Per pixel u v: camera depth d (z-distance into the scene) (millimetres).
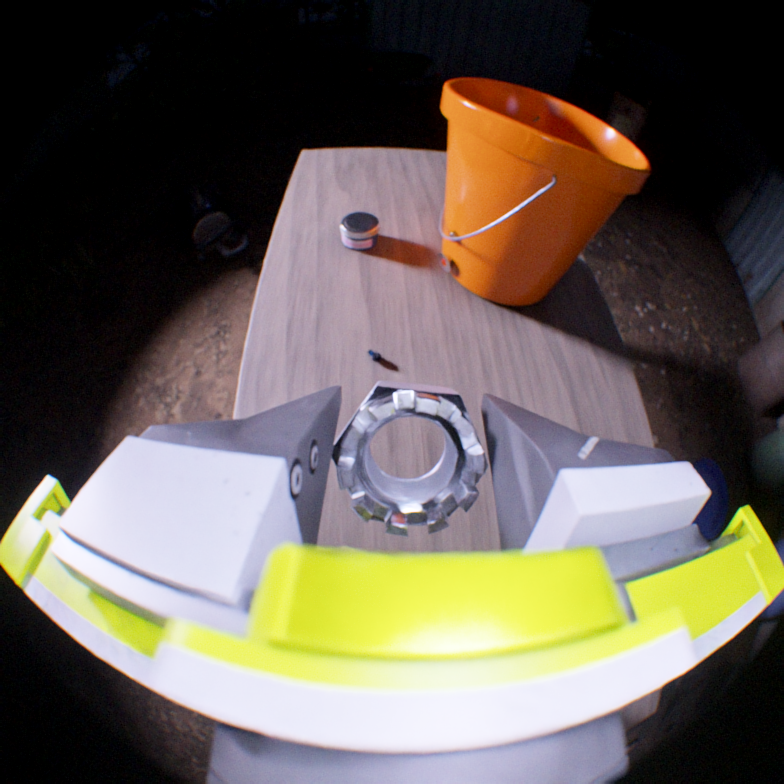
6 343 1143
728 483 1092
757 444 1121
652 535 52
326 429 93
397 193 591
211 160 1931
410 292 477
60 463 928
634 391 436
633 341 1397
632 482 53
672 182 2843
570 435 76
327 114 2343
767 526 961
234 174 1805
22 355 1121
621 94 1693
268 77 3401
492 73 2624
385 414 98
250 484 50
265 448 63
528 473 72
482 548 335
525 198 298
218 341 1232
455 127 294
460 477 111
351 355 426
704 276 1835
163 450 55
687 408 1261
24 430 946
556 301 496
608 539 51
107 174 2053
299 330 437
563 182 261
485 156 283
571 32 1762
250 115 2410
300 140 2045
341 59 4086
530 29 1899
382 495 113
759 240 1586
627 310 1487
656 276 1676
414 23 2029
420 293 477
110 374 1132
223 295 1333
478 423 398
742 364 1398
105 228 1593
